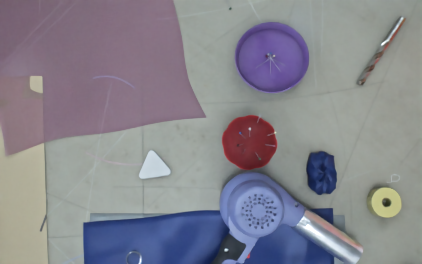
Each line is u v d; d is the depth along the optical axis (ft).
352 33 2.185
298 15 2.203
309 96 2.134
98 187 2.068
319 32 2.187
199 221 2.036
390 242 2.017
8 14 2.216
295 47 2.141
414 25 2.190
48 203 2.058
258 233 1.744
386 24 2.192
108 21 2.205
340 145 2.093
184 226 2.033
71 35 2.194
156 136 2.107
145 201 2.056
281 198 1.787
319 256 2.007
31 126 2.113
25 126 2.114
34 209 2.048
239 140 1.926
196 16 2.206
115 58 2.173
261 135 1.929
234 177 1.917
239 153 1.924
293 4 2.213
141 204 2.054
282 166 2.078
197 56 2.172
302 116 2.118
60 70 2.165
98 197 2.060
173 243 2.021
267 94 2.137
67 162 2.089
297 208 1.888
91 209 2.052
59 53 2.179
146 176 2.059
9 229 2.034
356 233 2.025
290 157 2.085
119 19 2.207
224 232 2.027
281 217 1.753
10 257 2.013
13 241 2.025
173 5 2.217
